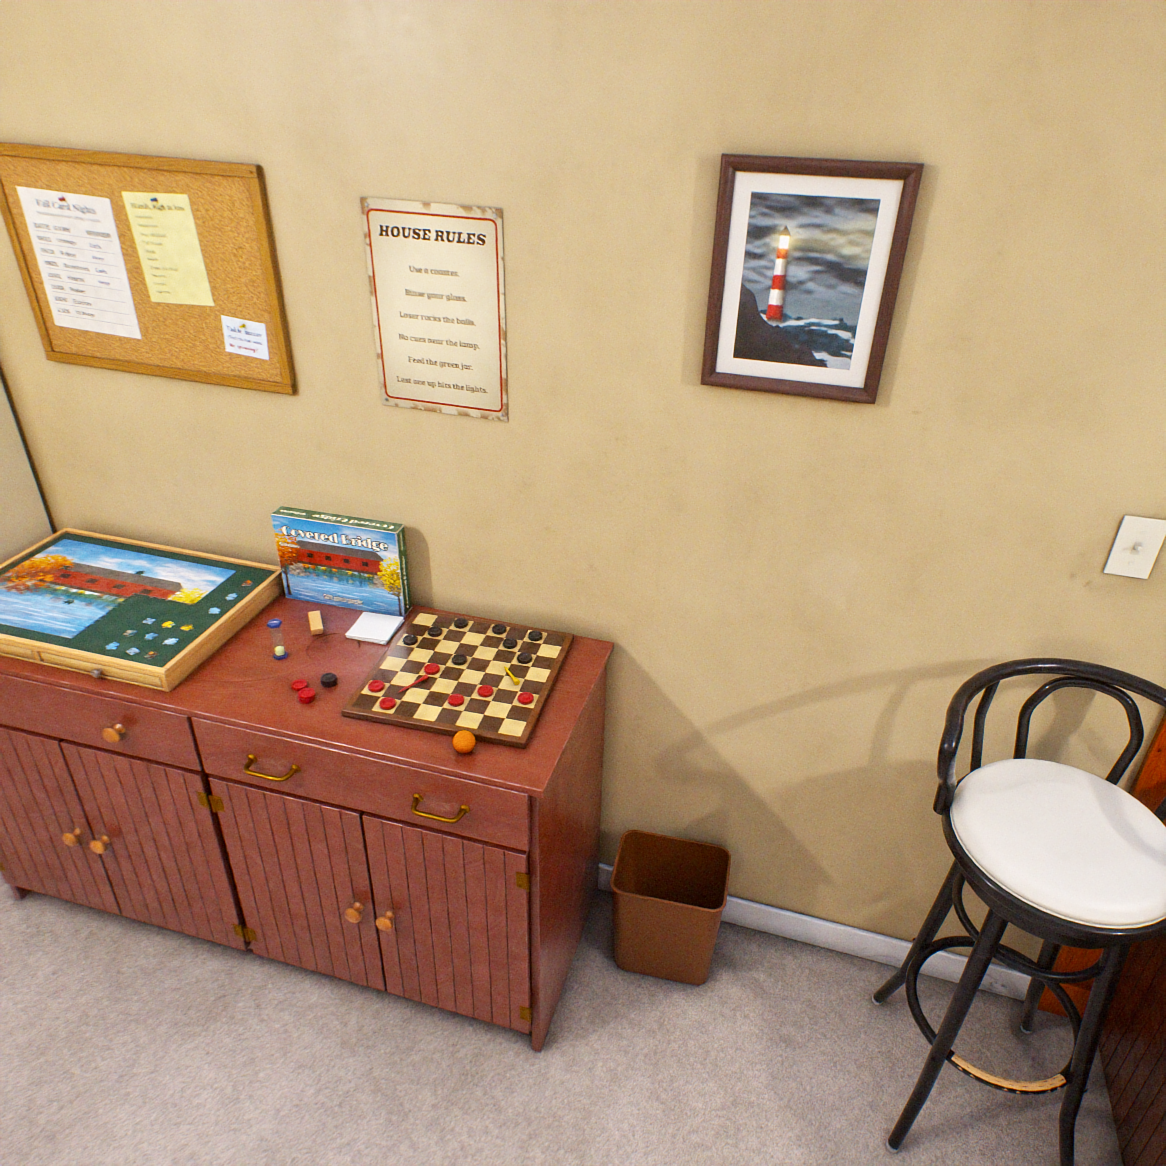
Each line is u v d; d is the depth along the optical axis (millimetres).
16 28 1721
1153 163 1329
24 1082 1996
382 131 1618
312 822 1848
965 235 1439
